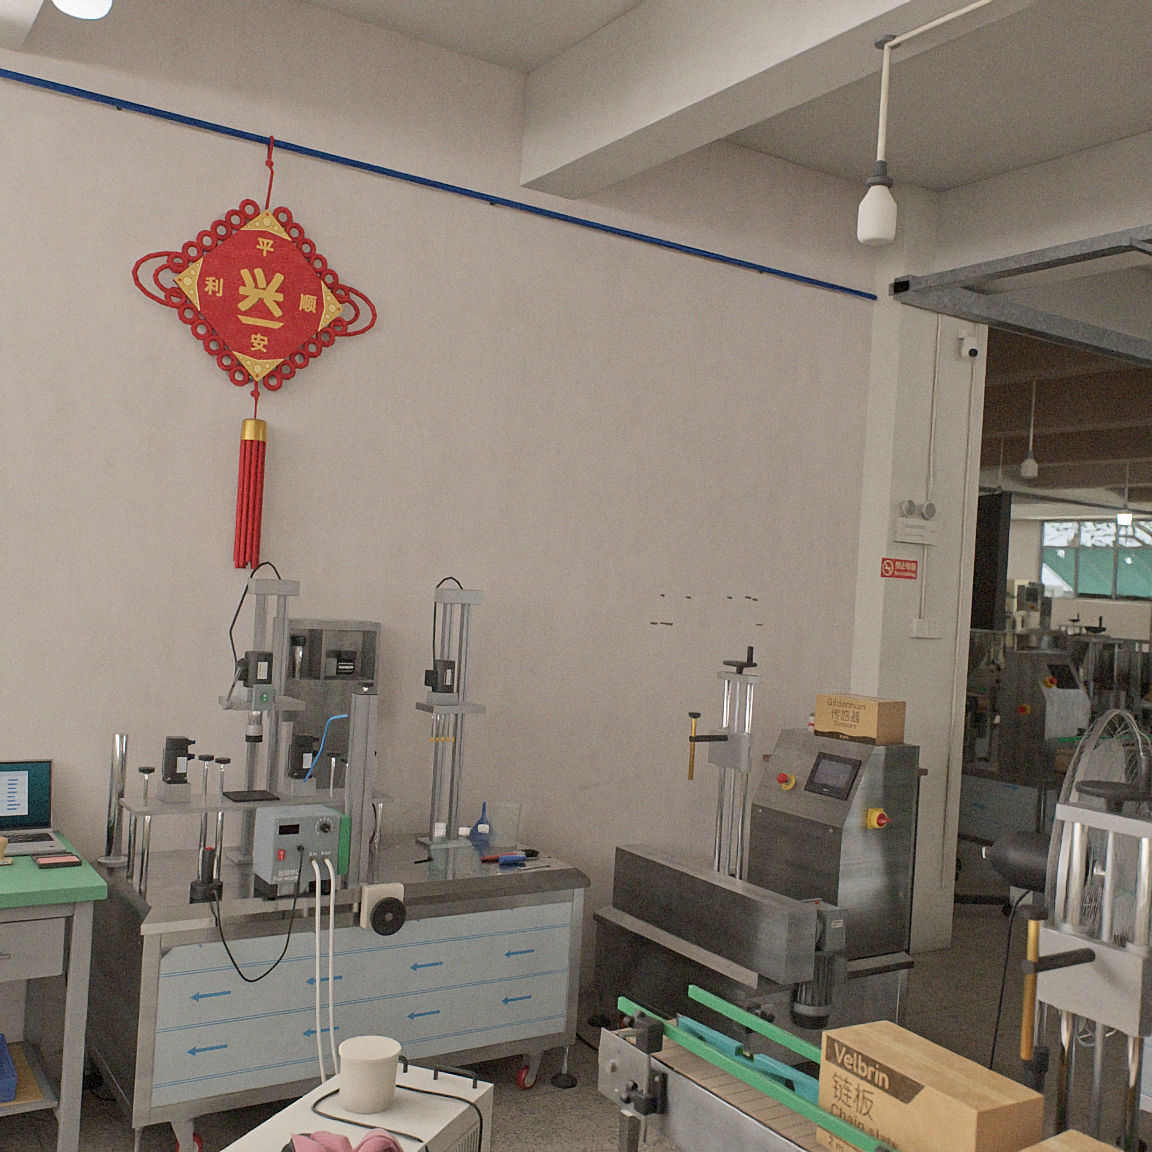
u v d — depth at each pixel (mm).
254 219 4014
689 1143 2306
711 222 5141
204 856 3412
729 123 3870
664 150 4146
